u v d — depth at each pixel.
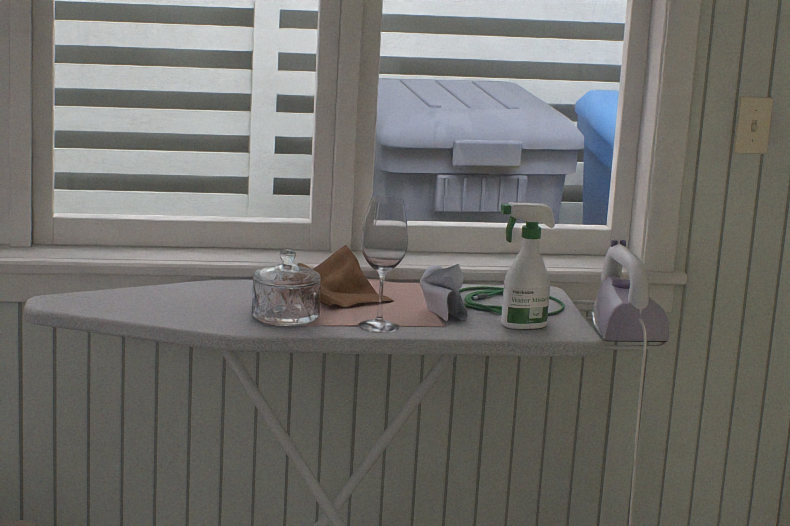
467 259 3.265
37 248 3.166
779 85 3.199
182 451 3.247
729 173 3.236
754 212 3.266
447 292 2.907
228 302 2.961
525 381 3.301
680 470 3.401
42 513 3.245
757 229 3.276
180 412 3.224
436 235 3.292
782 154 3.239
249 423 3.249
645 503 3.411
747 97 3.195
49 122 3.130
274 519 3.313
